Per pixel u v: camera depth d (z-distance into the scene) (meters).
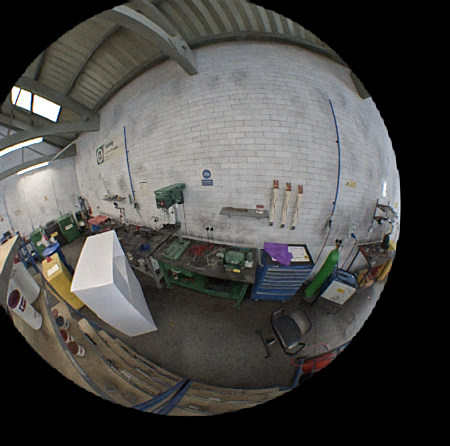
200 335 1.032
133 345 0.798
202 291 1.636
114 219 3.047
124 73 1.203
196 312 1.421
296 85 0.570
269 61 0.548
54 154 2.528
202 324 1.206
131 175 2.207
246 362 0.467
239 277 1.157
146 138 1.776
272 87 0.762
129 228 2.486
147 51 0.813
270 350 0.507
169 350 0.803
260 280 1.191
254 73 0.761
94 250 1.070
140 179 2.129
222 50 0.707
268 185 1.264
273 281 1.079
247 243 1.632
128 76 1.229
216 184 1.561
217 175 1.514
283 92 0.725
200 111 1.288
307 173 0.969
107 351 0.314
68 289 1.039
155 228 2.393
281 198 1.230
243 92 0.963
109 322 0.724
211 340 0.932
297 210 1.135
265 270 1.121
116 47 0.530
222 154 1.391
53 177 2.943
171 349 0.821
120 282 0.889
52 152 2.646
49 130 1.071
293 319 0.612
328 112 0.482
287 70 0.503
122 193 2.534
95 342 0.350
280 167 1.125
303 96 0.602
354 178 0.527
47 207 2.778
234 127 1.204
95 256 0.974
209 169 1.530
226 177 1.471
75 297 1.105
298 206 1.114
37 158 1.840
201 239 1.974
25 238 1.603
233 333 0.973
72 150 3.246
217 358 0.639
